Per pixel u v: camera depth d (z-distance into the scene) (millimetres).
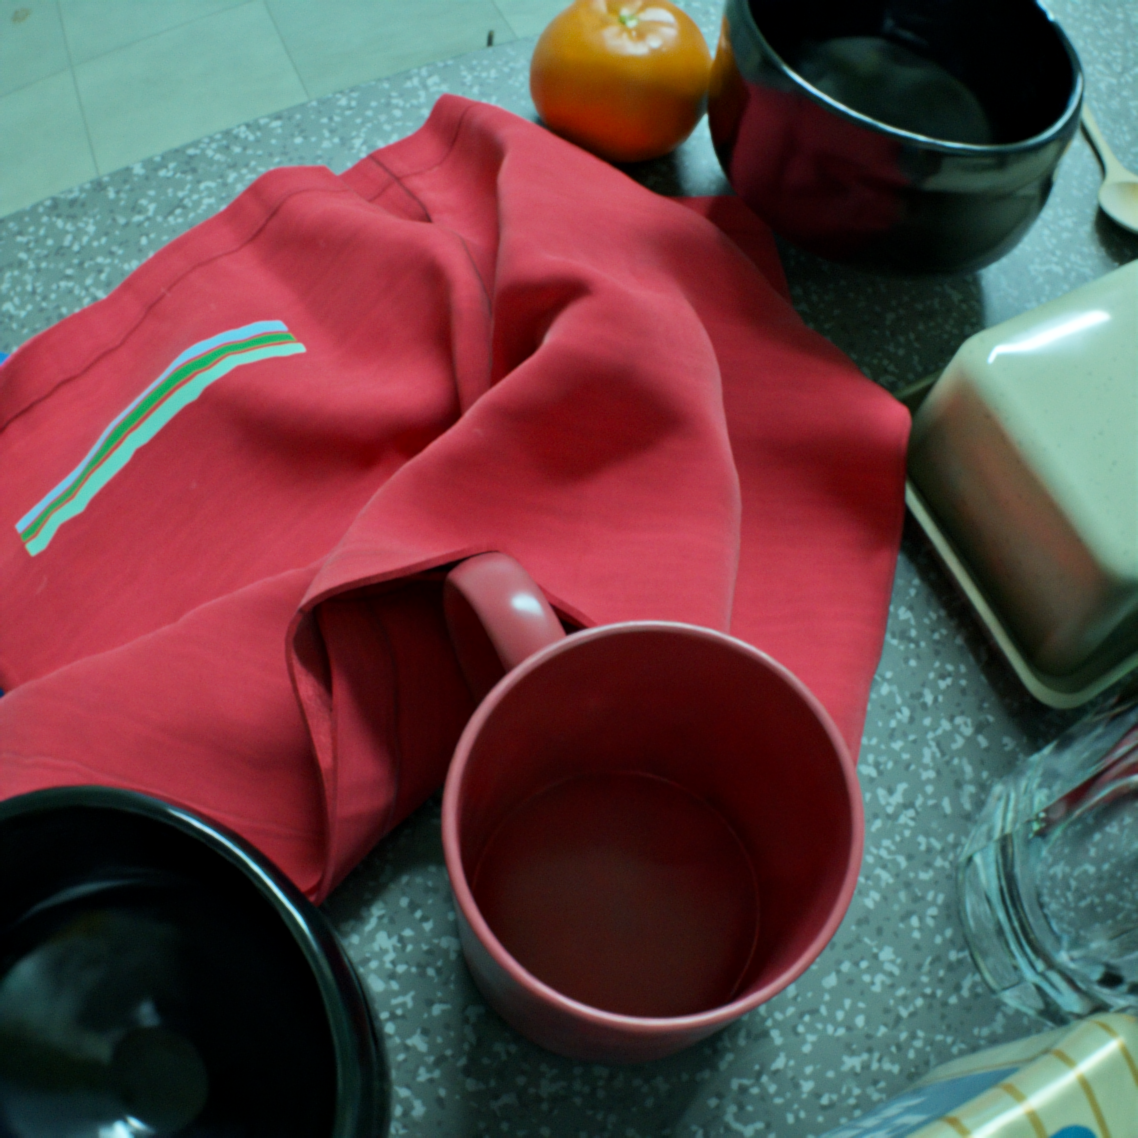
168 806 241
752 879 330
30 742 315
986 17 390
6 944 278
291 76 1677
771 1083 310
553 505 342
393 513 331
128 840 272
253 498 367
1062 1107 197
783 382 371
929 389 387
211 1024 290
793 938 267
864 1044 314
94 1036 286
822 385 365
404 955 321
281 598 335
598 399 334
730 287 395
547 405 330
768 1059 312
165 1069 288
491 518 337
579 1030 242
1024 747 351
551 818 335
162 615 353
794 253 422
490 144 405
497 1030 314
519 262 336
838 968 323
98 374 386
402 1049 310
